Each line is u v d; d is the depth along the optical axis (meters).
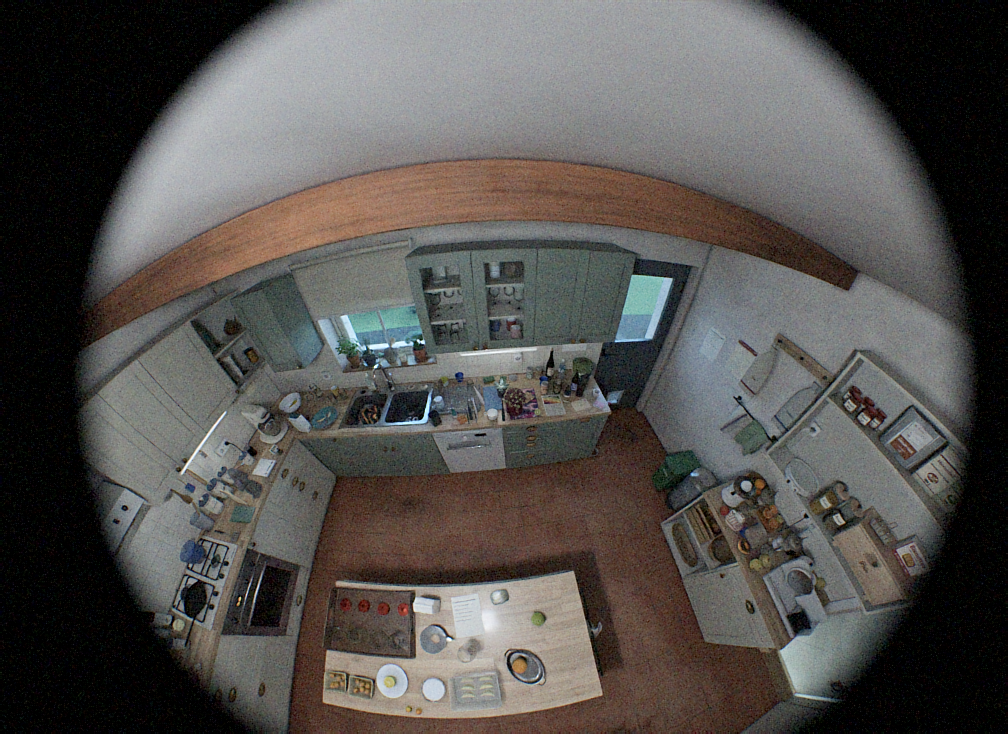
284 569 1.110
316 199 0.333
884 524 0.417
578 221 0.470
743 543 1.015
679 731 0.608
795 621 0.572
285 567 1.126
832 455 0.821
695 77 0.062
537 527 2.018
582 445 2.318
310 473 1.759
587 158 0.330
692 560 1.560
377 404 2.129
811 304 0.936
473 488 2.307
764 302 1.282
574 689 0.613
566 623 0.862
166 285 0.285
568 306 1.555
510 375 2.269
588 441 2.285
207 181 0.095
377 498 2.119
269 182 0.186
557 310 1.565
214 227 0.274
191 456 0.771
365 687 0.527
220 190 0.129
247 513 1.026
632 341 2.407
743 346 1.525
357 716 0.656
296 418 1.532
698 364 2.062
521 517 2.092
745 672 0.805
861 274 0.600
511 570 1.713
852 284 0.662
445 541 1.874
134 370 0.452
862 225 0.138
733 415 1.582
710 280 1.763
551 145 0.264
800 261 0.568
